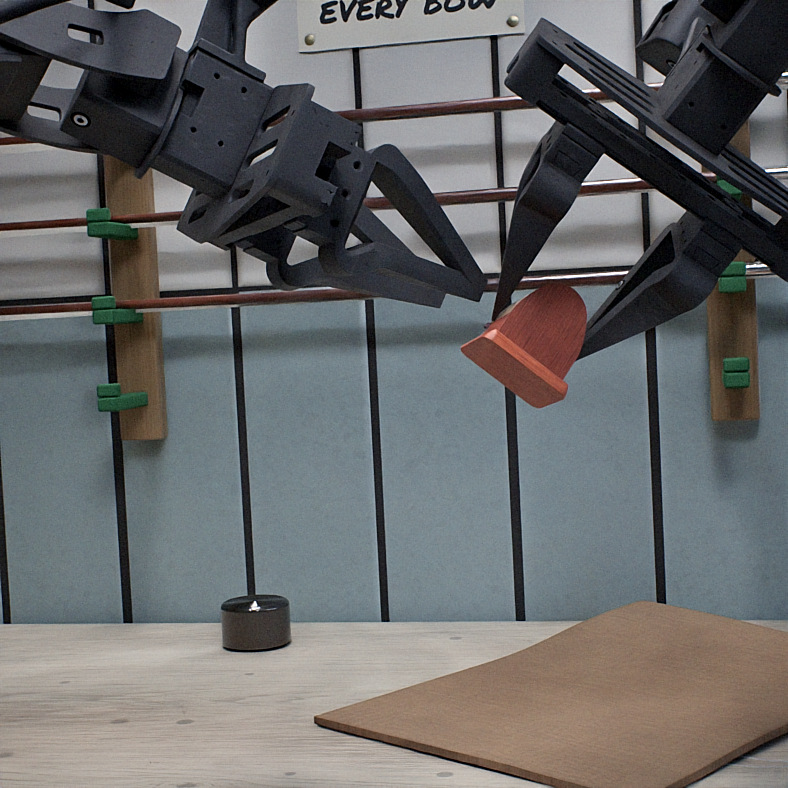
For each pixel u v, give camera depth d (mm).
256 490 1034
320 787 658
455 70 987
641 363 974
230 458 1038
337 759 699
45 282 1058
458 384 1001
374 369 1013
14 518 1075
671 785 626
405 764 686
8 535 1077
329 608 1028
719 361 947
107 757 721
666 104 583
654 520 979
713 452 968
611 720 723
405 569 1016
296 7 1007
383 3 992
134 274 1026
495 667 842
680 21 635
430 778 663
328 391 1019
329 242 554
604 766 654
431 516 1010
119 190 1025
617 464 981
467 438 1002
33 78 544
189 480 1045
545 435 990
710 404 959
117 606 1062
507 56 979
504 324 605
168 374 1044
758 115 948
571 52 573
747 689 767
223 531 1042
